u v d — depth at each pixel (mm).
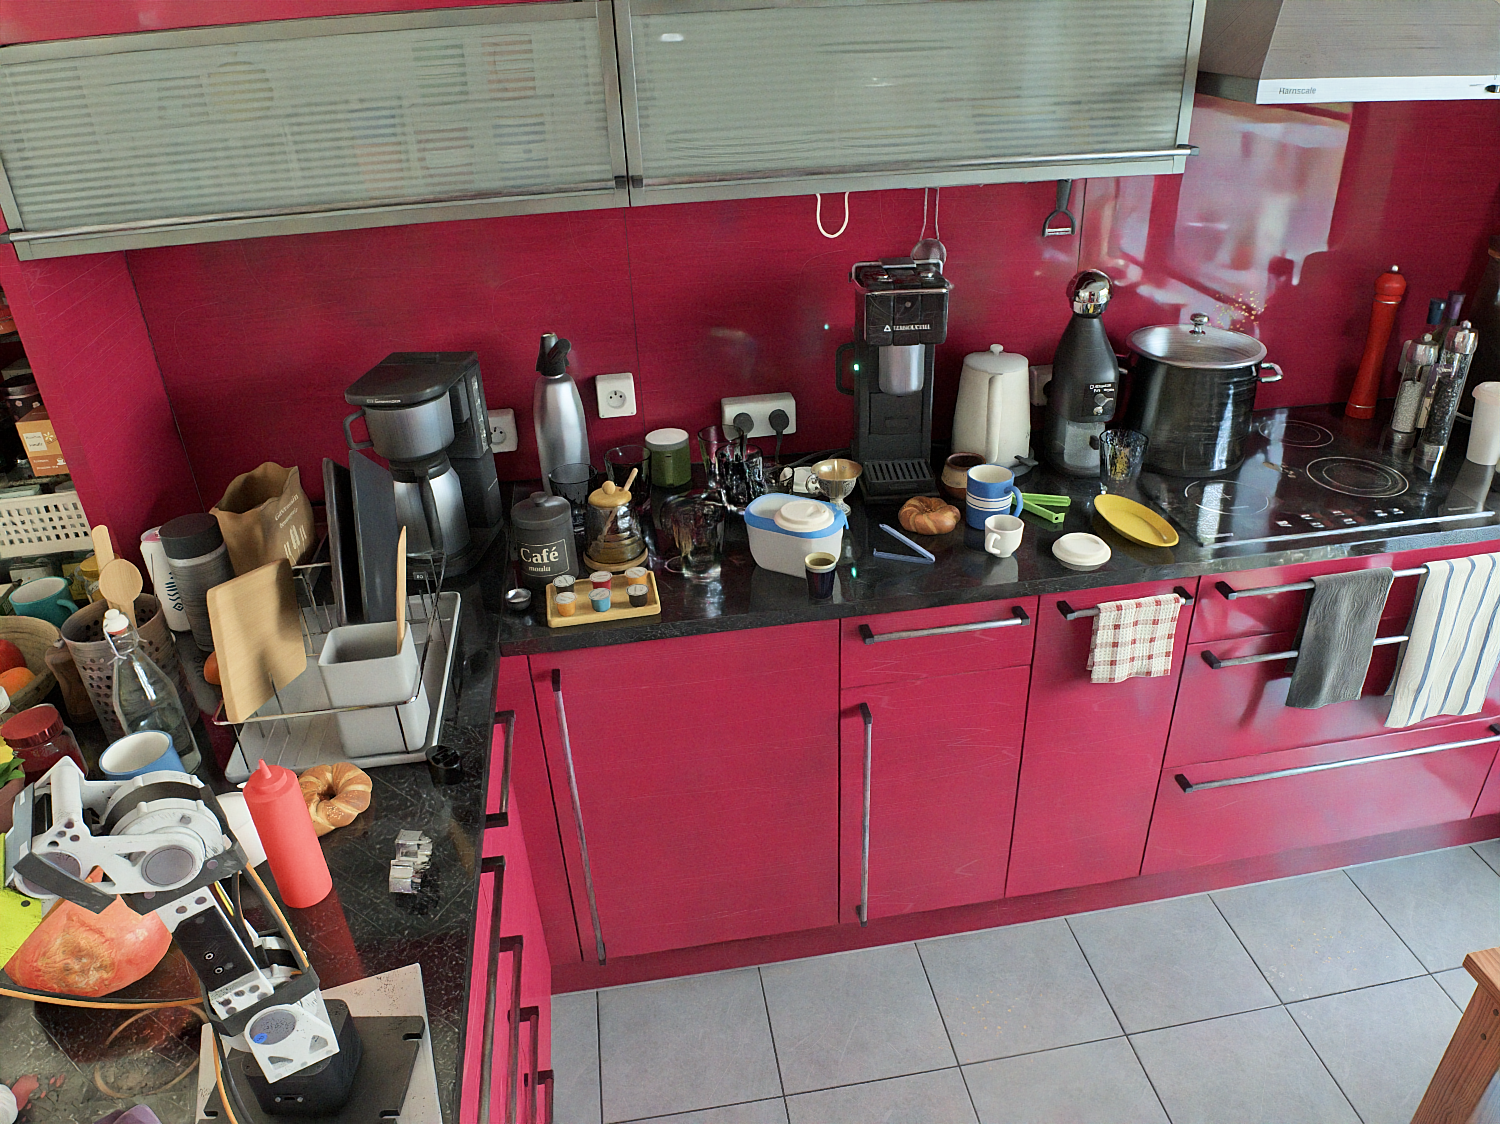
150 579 1780
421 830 1251
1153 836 2074
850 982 2119
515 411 2046
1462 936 2132
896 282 1764
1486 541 1842
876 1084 1916
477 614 1677
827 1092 1906
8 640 1596
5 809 1216
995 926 2214
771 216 1941
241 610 1317
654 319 2001
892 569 1751
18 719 1304
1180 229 2072
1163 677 1874
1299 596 1833
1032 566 1742
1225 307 2170
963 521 1891
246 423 1974
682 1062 1973
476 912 1167
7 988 778
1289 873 2288
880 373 1876
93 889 717
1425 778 2127
